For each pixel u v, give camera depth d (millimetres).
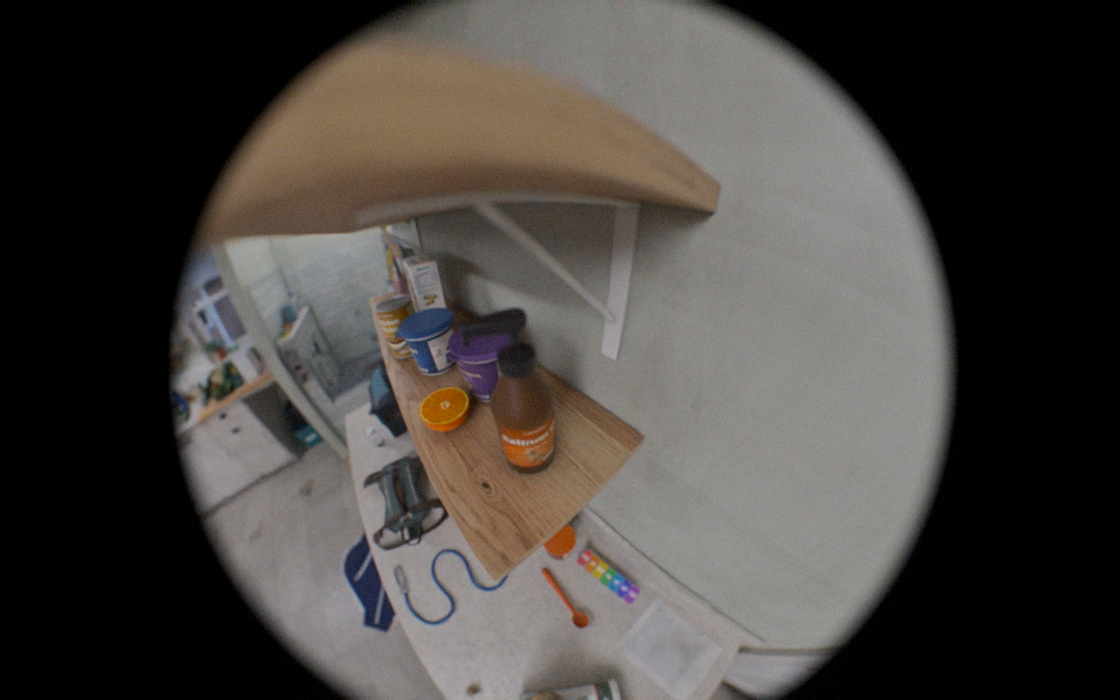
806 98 52
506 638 353
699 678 244
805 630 158
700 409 224
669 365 234
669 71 97
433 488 660
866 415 98
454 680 252
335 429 1445
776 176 96
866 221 64
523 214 294
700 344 198
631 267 212
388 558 460
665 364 237
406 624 335
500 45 159
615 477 407
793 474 160
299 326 1142
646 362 255
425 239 682
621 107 139
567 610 416
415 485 616
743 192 117
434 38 208
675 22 65
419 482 669
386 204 68
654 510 358
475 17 140
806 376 133
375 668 493
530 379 195
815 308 113
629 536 475
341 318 1756
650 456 312
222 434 782
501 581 460
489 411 333
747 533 222
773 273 128
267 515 937
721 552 269
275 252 1065
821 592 139
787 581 183
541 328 381
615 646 340
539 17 110
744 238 133
